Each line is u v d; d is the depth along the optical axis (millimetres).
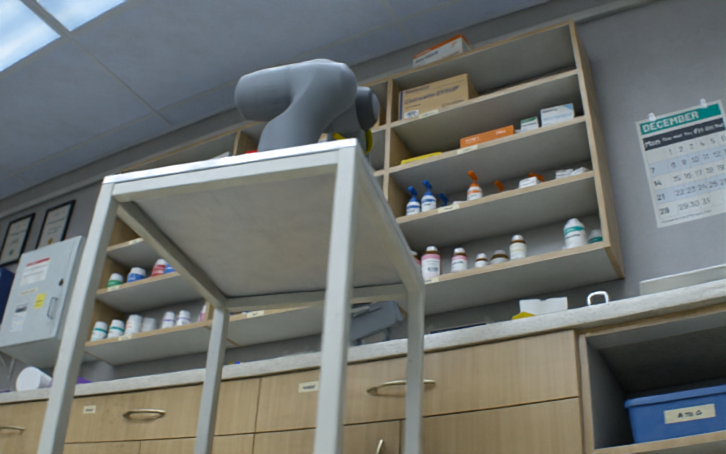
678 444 1268
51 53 3190
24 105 3521
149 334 2671
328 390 860
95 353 2888
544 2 2835
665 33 2468
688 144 2214
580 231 2080
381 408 1600
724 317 1372
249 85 1443
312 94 1393
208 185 1104
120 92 3425
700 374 1711
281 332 2560
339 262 951
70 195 3878
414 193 2468
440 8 2900
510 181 2479
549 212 2257
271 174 1072
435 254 2267
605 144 2372
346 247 960
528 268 2073
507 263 2082
